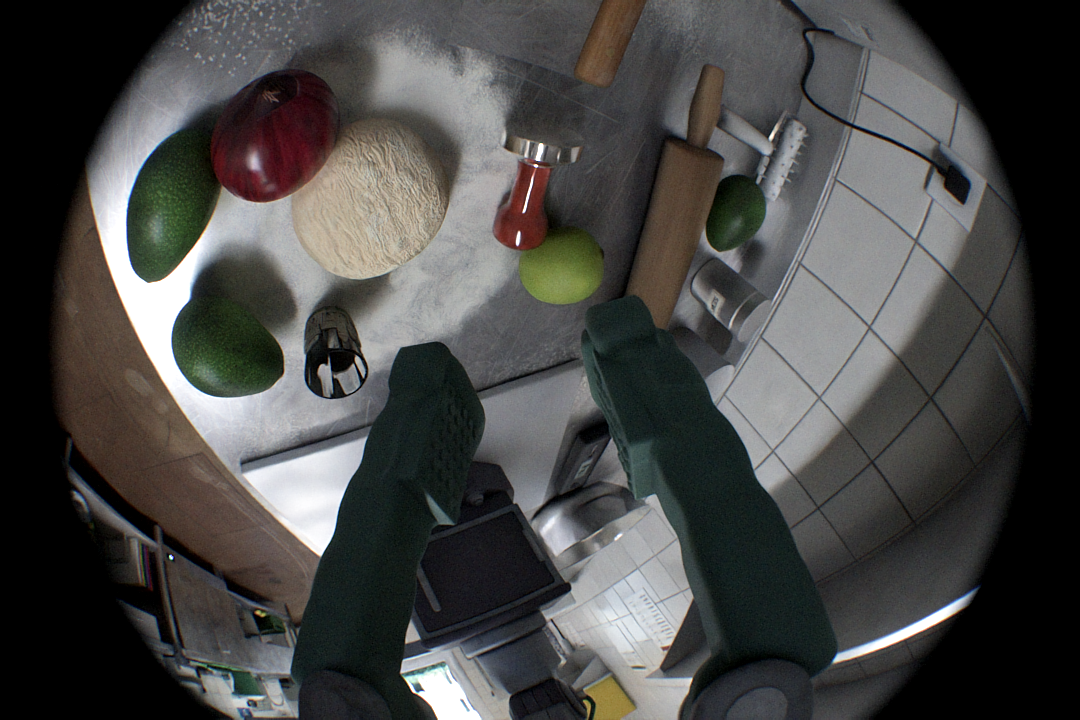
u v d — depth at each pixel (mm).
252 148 114
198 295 192
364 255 212
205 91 110
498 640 359
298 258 229
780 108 353
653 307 403
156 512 1152
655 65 255
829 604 377
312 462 350
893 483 367
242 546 1781
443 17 165
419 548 76
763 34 258
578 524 743
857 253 385
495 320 376
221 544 1648
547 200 310
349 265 213
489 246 314
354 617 51
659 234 350
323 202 178
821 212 420
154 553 1044
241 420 281
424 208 217
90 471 688
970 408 236
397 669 52
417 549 75
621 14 190
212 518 1469
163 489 1128
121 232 116
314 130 133
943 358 281
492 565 421
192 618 999
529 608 386
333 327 245
